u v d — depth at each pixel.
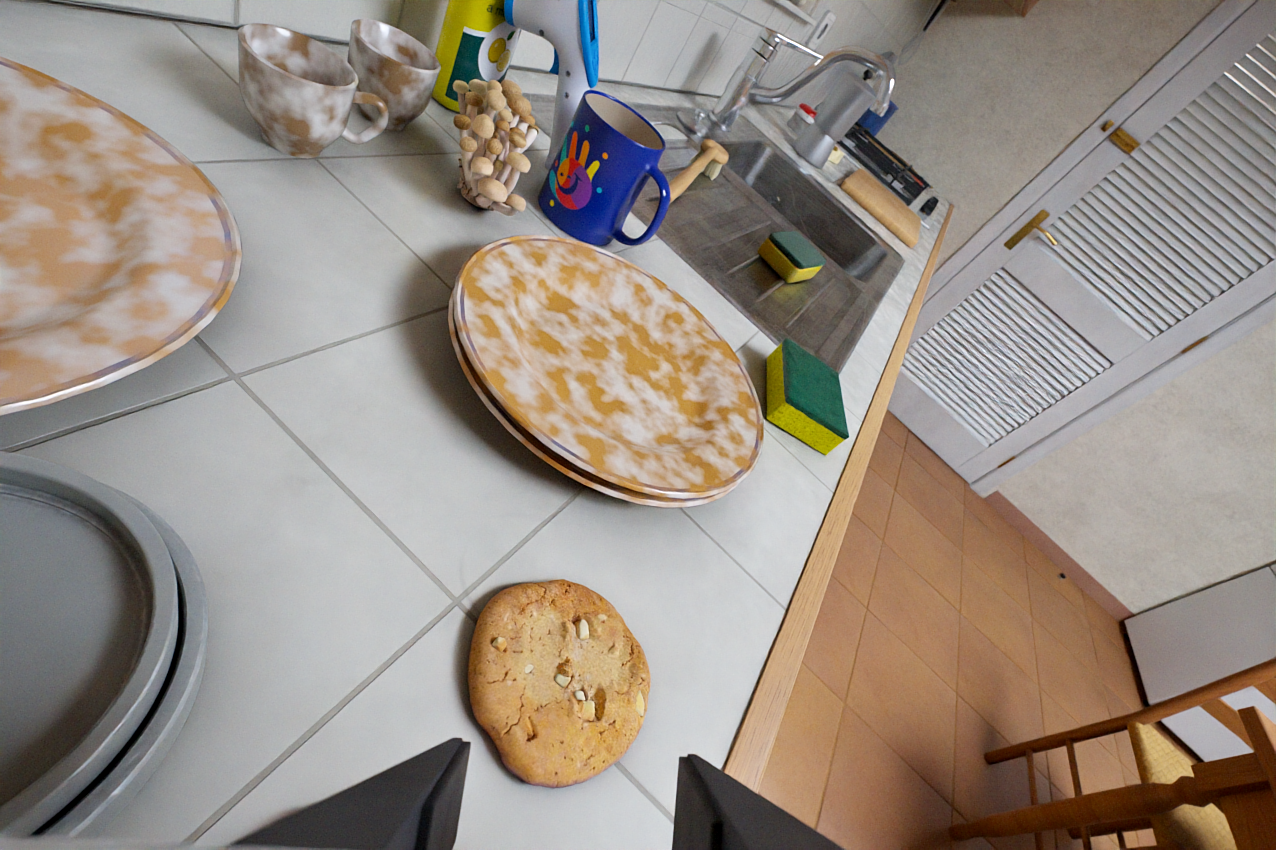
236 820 0.174
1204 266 2.200
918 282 1.153
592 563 0.303
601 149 0.457
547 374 0.353
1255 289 2.149
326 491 0.252
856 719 1.549
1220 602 2.522
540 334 0.375
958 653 1.995
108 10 0.378
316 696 0.204
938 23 2.258
